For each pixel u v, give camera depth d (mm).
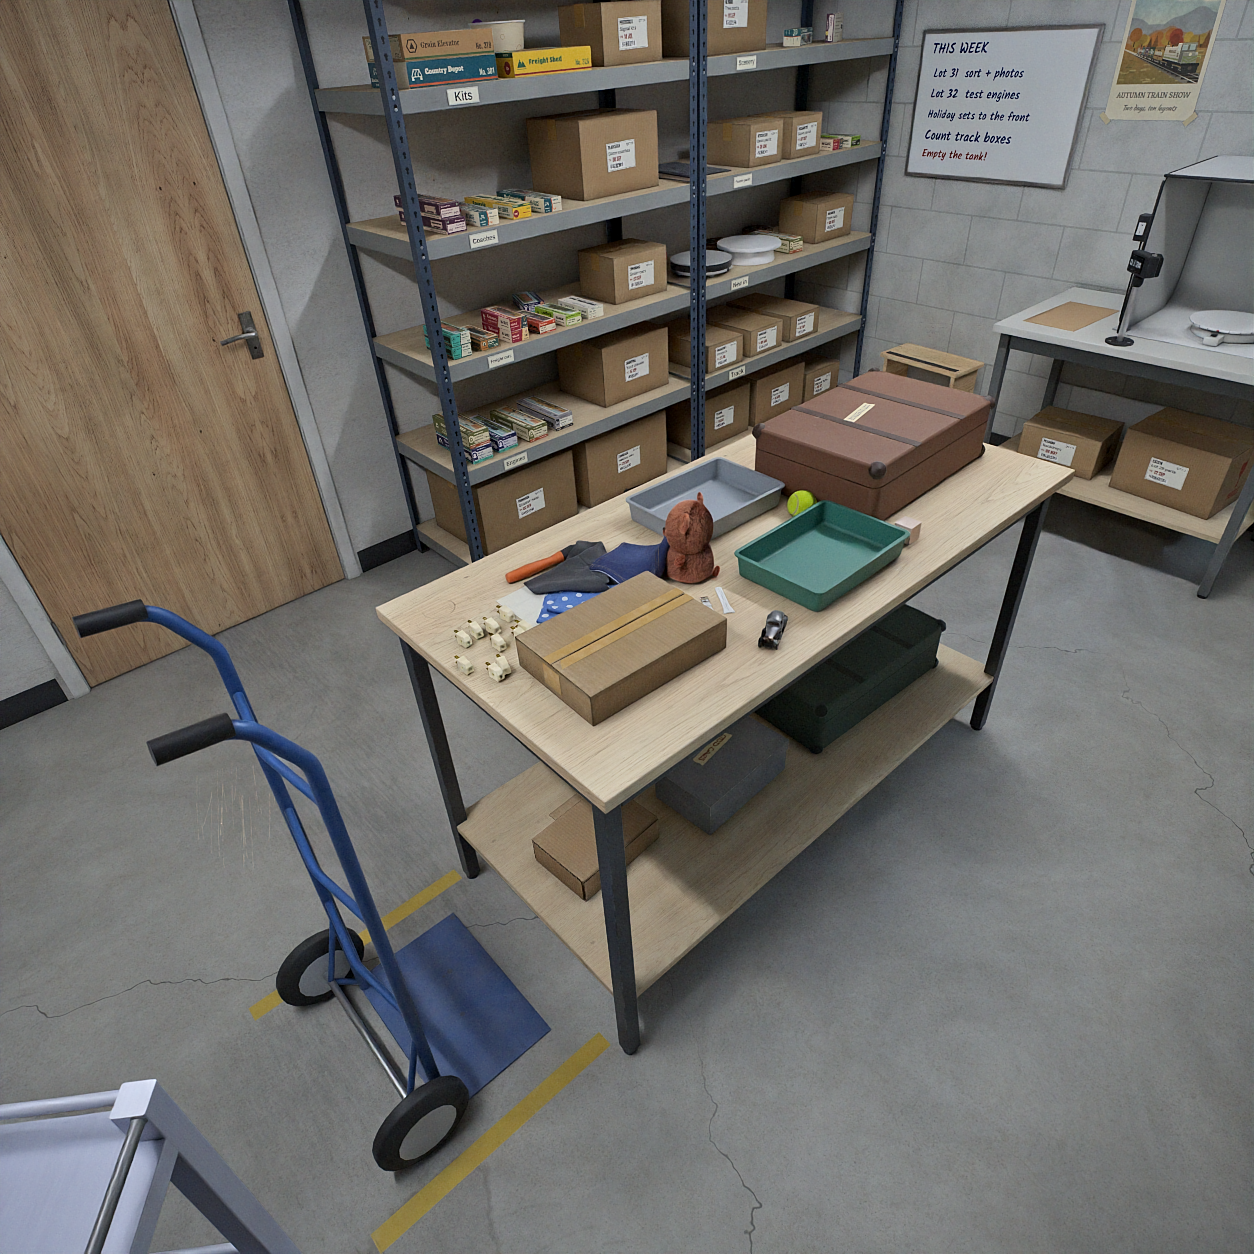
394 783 2447
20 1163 771
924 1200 1530
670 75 2795
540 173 2976
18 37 2078
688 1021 1824
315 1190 1595
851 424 1896
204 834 2327
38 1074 1805
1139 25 2887
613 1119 1670
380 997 1899
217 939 2053
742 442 2205
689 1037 1795
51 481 2534
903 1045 1758
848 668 2175
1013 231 3489
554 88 2539
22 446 2447
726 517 1796
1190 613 2902
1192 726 2463
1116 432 3221
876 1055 1744
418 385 3220
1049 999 1821
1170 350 2753
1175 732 2447
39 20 2090
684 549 1618
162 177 2397
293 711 2731
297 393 2907
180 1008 1911
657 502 1932
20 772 2567
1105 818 2208
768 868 1874
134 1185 751
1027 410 3776
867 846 2176
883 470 1718
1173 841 2138
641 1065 1753
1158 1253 1448
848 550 1739
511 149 3065
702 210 3137
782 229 3895
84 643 2800
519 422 3119
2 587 2565
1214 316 2858
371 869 2200
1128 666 2694
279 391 2877
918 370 4099
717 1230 1509
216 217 2529
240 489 2931
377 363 3018
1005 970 1880
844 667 2178
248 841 2299
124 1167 722
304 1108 1719
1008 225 3494
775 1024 1808
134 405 2597
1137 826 2182
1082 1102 1650
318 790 1123
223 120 2424
